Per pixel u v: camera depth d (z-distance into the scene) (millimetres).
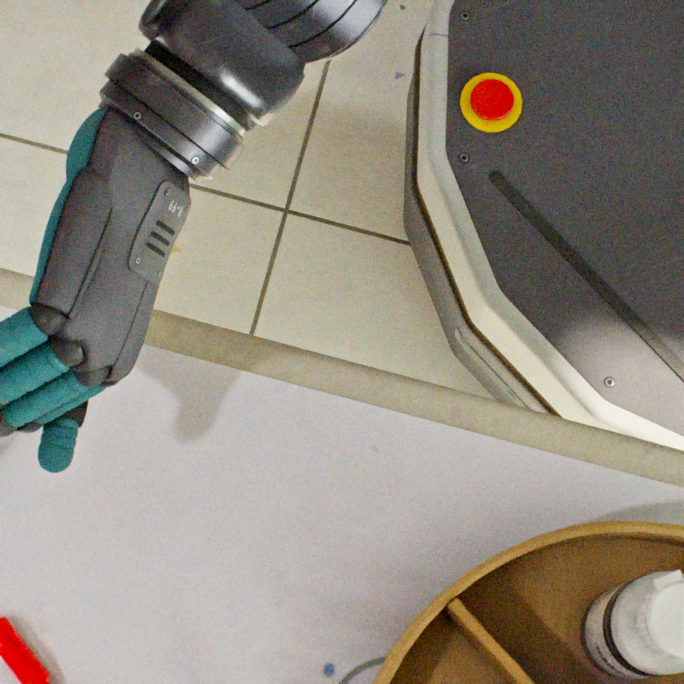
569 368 1472
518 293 1481
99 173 794
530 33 1523
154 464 953
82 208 788
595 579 928
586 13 1528
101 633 935
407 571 948
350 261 1739
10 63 1761
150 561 943
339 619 942
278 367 965
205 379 962
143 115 797
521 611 924
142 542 945
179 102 794
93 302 792
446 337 1690
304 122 1763
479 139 1504
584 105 1513
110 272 796
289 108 1765
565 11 1528
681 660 820
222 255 1735
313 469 956
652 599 798
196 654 936
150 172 802
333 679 936
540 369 1490
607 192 1500
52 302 778
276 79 818
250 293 1729
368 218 1748
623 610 827
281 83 821
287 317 1727
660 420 1467
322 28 812
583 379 1471
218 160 811
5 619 925
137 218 802
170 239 827
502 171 1499
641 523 898
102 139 797
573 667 920
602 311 1481
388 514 953
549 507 957
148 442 955
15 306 965
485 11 1524
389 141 1763
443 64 1515
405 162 1712
